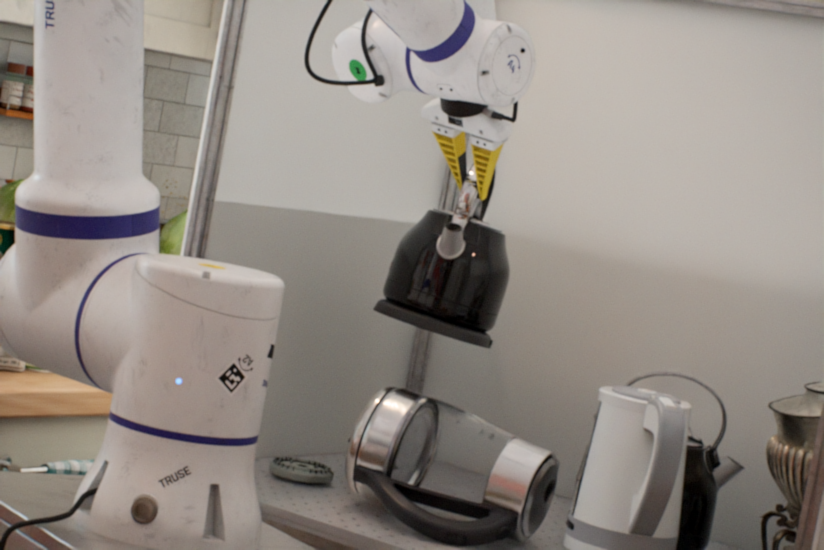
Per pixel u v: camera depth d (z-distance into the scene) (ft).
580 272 9.988
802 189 9.366
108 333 7.022
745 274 9.507
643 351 9.784
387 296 9.220
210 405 6.868
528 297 10.145
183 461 6.865
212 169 8.768
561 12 10.098
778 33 9.458
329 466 9.679
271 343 7.029
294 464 9.197
